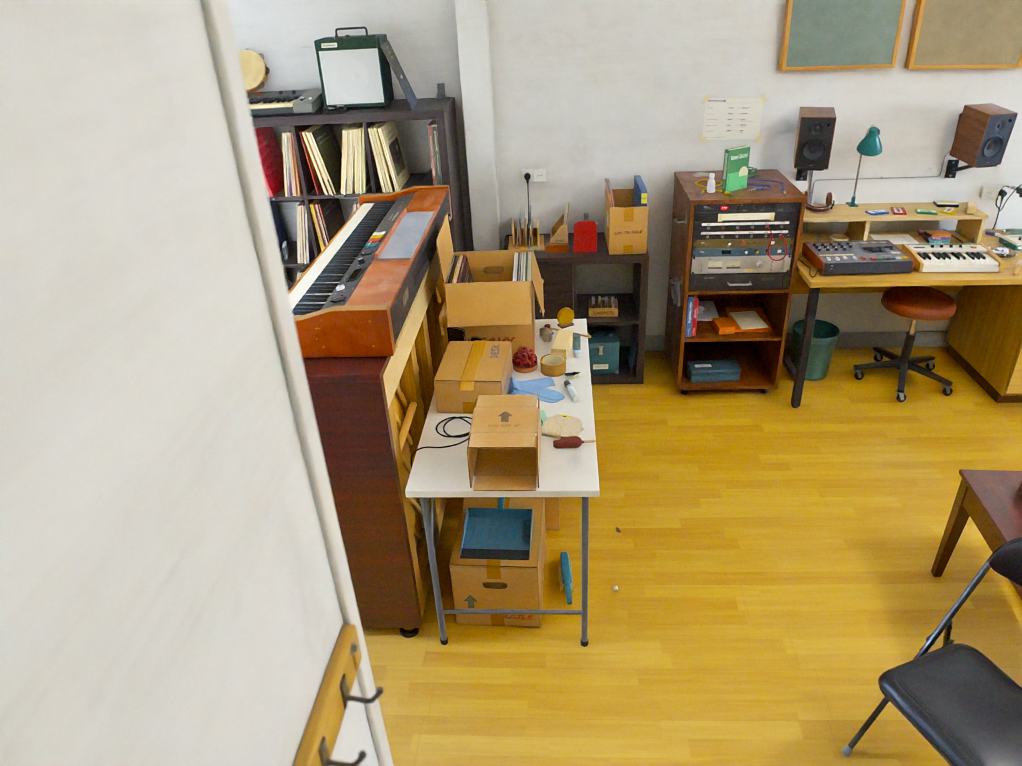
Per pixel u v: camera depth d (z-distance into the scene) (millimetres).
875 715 2056
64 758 487
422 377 2804
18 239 456
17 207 455
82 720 508
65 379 500
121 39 566
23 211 460
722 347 4254
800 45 3473
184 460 660
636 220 3626
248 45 3662
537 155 3869
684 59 3594
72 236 509
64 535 496
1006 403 3718
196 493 680
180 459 653
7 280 446
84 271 522
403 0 3525
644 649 2491
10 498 446
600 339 4041
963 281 3323
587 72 3649
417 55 3649
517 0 3501
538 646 2524
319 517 1016
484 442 2068
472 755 2177
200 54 695
